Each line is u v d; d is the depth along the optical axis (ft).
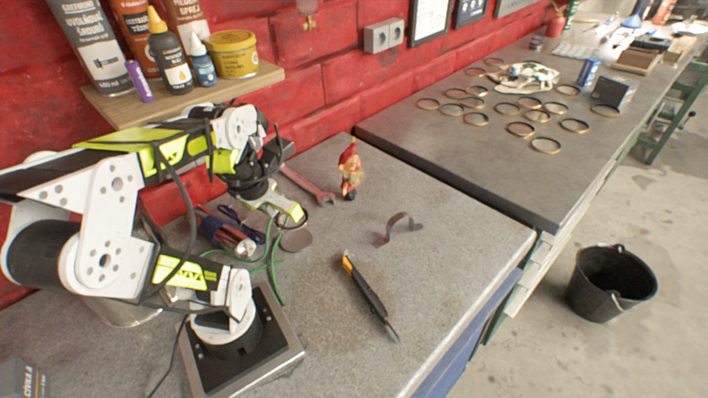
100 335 2.085
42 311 2.213
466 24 4.550
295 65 3.038
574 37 5.919
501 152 3.417
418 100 4.237
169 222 2.875
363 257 2.486
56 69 1.944
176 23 1.969
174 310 1.201
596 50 5.358
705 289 5.564
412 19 3.760
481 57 5.449
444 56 4.708
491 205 3.125
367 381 1.859
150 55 1.955
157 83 2.023
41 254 0.840
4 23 1.714
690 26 5.892
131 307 2.018
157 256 1.135
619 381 4.568
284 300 2.238
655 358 4.773
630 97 4.026
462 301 2.205
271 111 3.093
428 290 2.269
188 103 1.837
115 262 0.952
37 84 1.904
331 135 3.804
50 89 1.945
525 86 4.382
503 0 4.904
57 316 2.185
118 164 0.930
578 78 4.489
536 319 5.245
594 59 4.299
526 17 5.996
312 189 3.002
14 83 1.847
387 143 3.651
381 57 3.786
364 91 3.890
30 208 0.916
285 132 3.333
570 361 4.773
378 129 3.797
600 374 4.638
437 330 2.063
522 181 3.076
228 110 1.487
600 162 3.259
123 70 1.873
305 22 2.910
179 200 2.857
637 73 4.751
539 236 3.068
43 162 0.920
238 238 2.422
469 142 3.563
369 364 1.926
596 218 6.795
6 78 1.824
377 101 4.094
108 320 2.075
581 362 4.760
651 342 4.944
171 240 2.646
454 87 4.549
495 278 2.330
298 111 3.314
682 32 5.691
